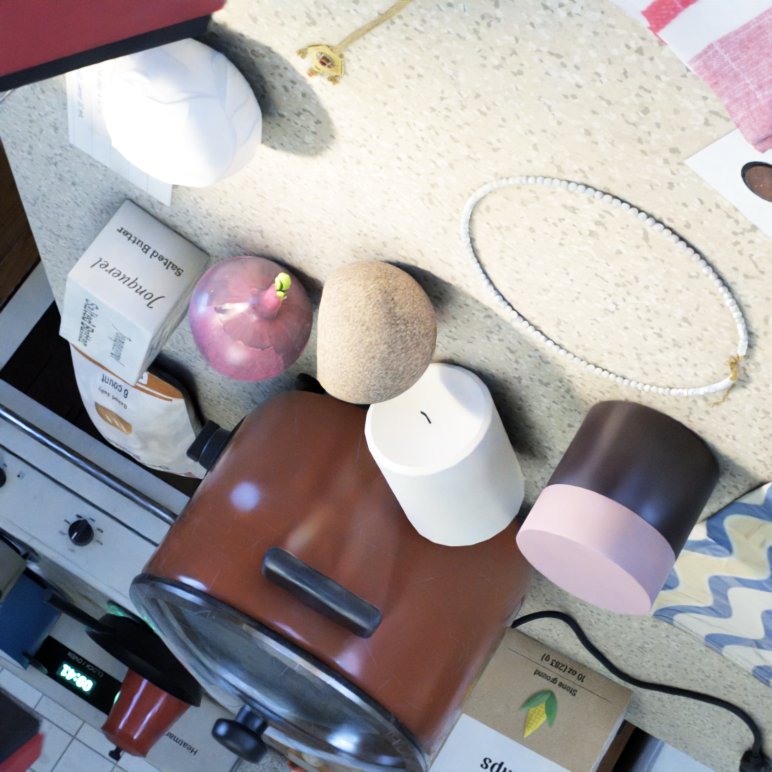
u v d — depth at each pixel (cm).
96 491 242.6
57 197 93.7
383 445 79.4
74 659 289.1
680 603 91.9
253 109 65.6
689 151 53.3
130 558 239.0
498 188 63.1
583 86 53.5
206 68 63.6
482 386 79.6
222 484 92.3
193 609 87.0
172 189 82.4
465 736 115.4
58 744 288.5
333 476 88.7
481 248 68.4
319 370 72.7
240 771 288.3
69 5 7.3
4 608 268.6
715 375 66.2
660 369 68.7
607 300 66.0
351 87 62.6
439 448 78.7
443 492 79.1
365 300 71.3
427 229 69.8
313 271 81.3
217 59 64.4
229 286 79.7
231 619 84.8
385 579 86.8
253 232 81.3
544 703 116.2
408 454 78.9
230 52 65.6
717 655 98.1
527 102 56.4
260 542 87.2
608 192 58.6
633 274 62.9
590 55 51.7
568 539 69.6
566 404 77.7
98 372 110.6
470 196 64.9
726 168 52.7
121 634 240.8
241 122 64.9
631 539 69.5
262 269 80.6
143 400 109.7
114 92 64.6
